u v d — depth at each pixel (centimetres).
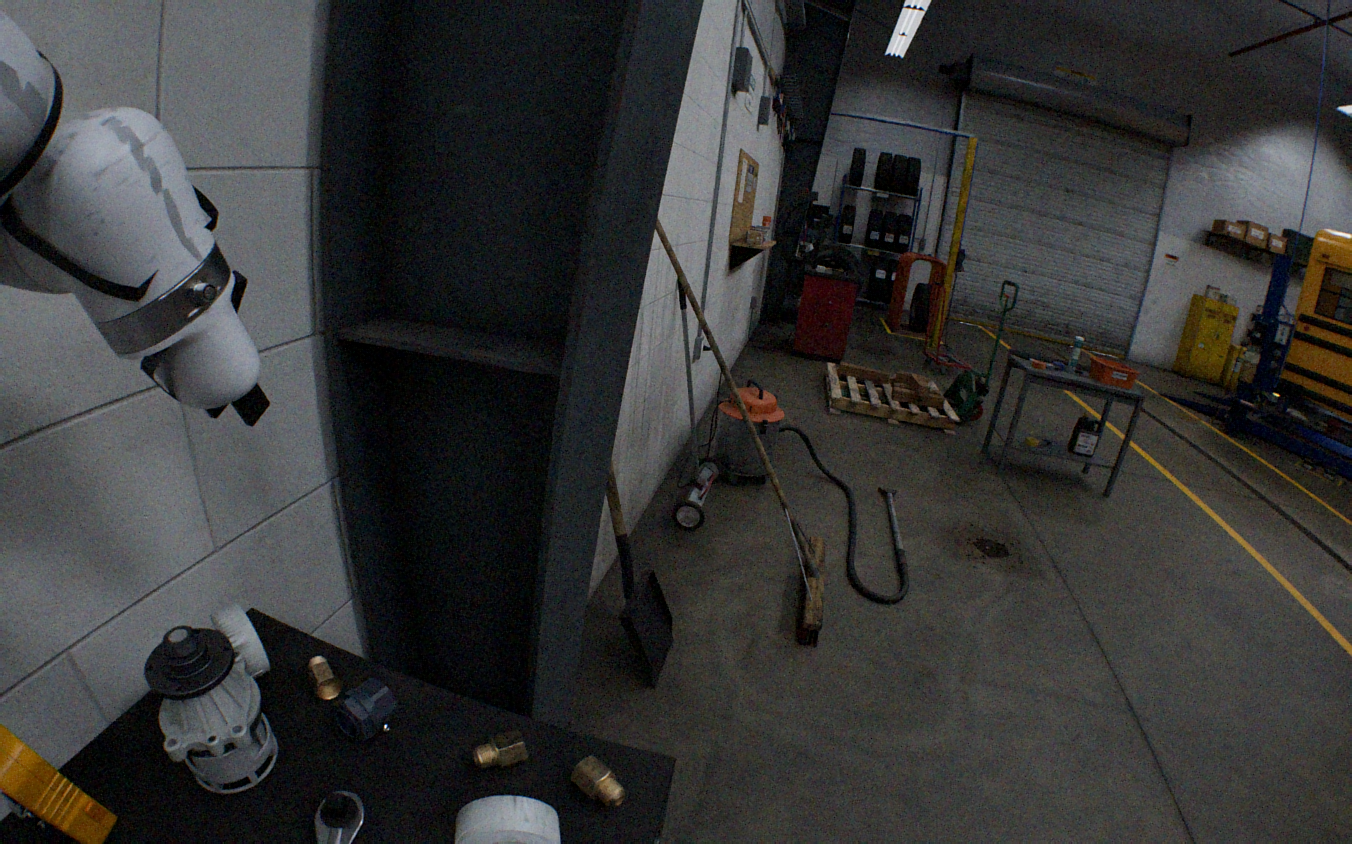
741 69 279.9
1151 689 172.0
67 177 15.2
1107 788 133.0
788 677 180.3
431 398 72.9
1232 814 114.7
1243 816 113.0
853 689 176.4
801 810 132.6
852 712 166.8
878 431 411.2
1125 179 862.1
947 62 899.1
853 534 265.7
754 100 373.7
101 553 38.7
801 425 404.9
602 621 197.7
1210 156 810.6
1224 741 142.9
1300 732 139.2
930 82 921.9
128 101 33.4
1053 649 196.5
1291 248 774.1
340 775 35.8
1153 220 870.2
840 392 446.4
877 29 909.3
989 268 988.6
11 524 29.8
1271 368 498.0
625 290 65.2
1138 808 124.3
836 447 373.7
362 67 55.2
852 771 145.1
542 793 38.2
